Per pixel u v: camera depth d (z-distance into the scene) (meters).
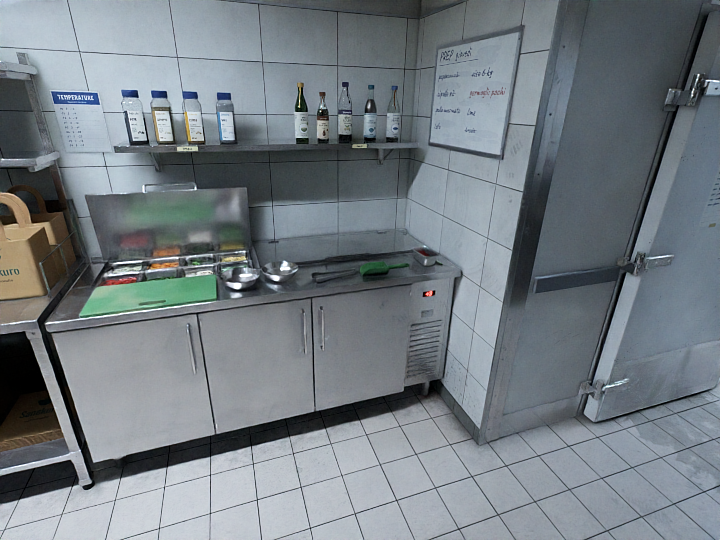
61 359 1.552
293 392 1.979
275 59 2.029
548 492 1.846
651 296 1.956
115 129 1.918
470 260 1.968
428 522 1.702
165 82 1.913
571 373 2.136
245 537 1.631
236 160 2.147
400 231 2.584
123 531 1.648
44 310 1.536
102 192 1.999
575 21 1.365
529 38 1.461
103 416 1.697
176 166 2.063
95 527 1.663
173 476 1.887
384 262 1.980
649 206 1.806
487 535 1.657
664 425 2.251
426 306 2.112
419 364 2.251
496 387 1.956
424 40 2.156
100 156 1.940
